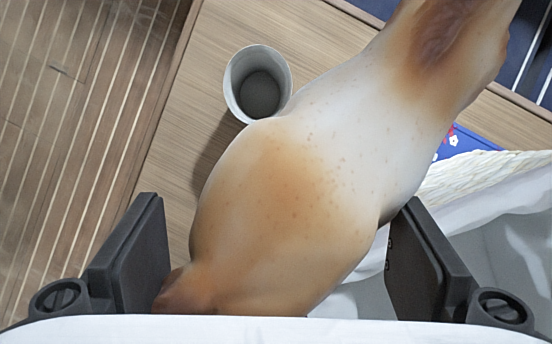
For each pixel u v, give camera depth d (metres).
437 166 0.430
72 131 1.182
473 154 0.431
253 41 0.451
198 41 0.452
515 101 0.452
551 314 0.376
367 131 0.102
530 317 0.077
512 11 0.104
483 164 0.371
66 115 1.179
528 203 0.251
